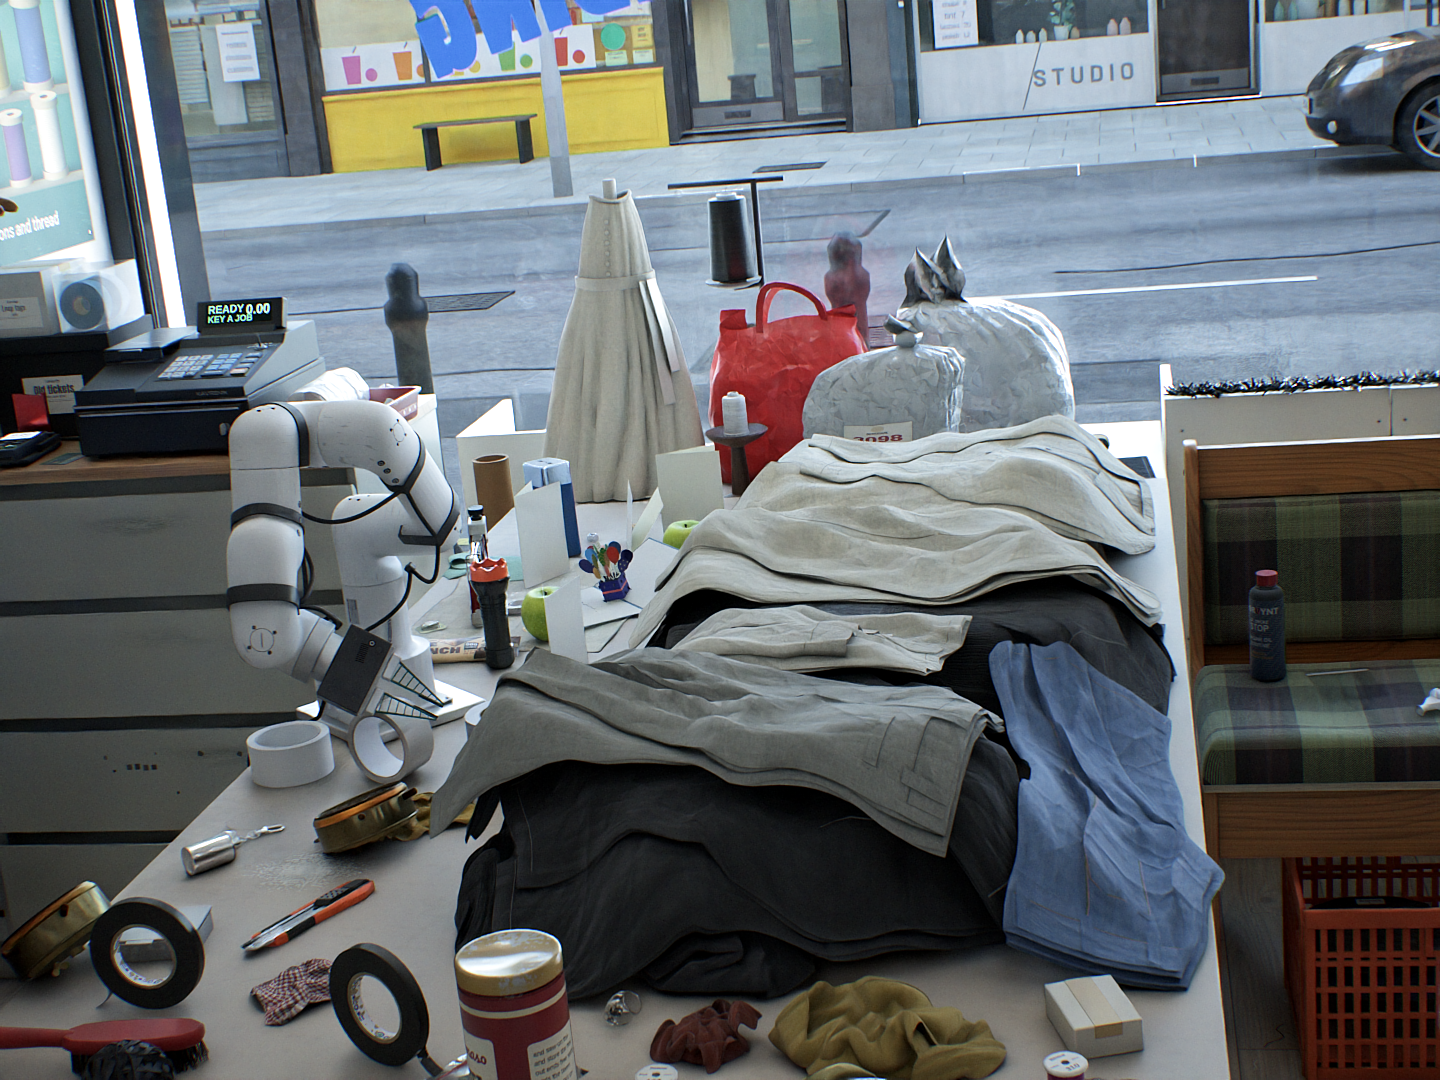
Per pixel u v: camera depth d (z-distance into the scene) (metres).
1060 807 2.033
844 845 1.956
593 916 1.977
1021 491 2.995
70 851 3.901
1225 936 3.752
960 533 2.691
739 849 1.958
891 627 2.405
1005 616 2.456
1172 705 2.547
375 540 2.670
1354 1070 3.250
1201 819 2.219
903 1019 1.758
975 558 2.593
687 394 3.905
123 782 3.838
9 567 3.752
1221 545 3.629
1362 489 3.591
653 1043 1.845
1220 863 4.042
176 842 2.422
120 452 3.688
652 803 2.010
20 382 3.938
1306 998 3.225
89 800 3.862
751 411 3.890
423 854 2.322
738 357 3.898
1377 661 3.513
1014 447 3.174
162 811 3.841
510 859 2.072
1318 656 3.670
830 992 1.827
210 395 3.634
